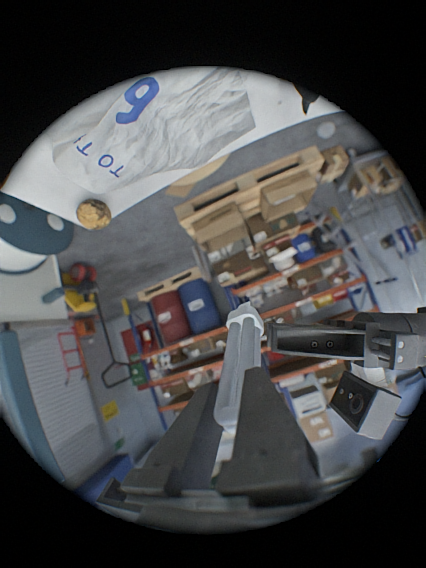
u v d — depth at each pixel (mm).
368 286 2566
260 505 68
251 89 233
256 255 3071
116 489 109
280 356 2965
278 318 2961
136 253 2159
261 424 96
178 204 1611
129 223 1622
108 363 4273
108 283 2676
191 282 3413
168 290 3575
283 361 3531
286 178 1461
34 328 729
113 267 2280
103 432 3358
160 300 3546
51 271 904
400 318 173
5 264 611
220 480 73
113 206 378
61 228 752
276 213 1760
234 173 1465
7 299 667
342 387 211
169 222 1816
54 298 804
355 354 165
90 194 327
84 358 3753
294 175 1450
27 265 689
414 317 172
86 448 2974
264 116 287
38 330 772
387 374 2487
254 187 1482
